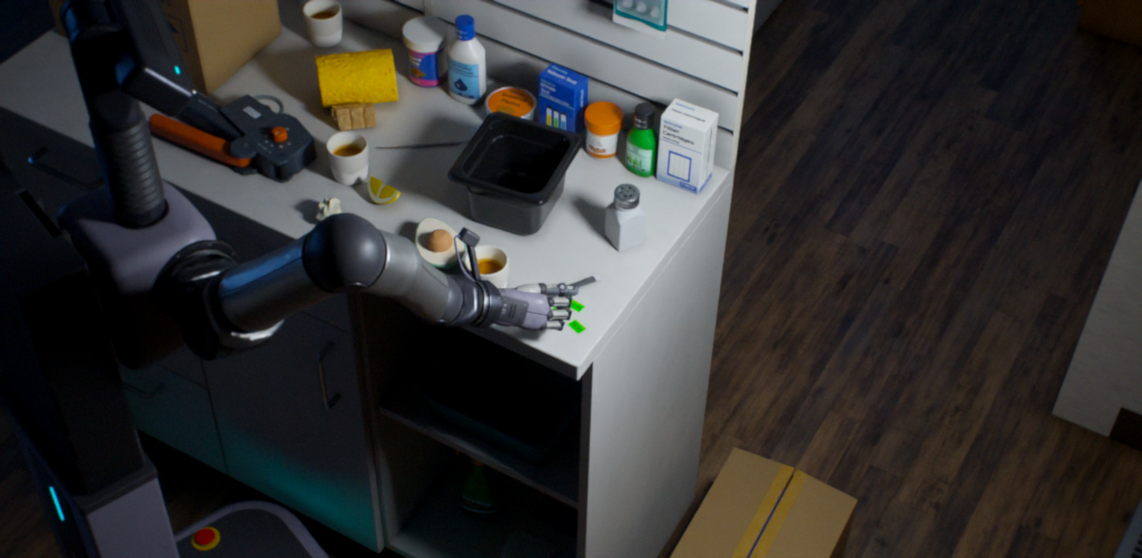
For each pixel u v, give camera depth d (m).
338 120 2.466
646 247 2.319
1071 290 3.550
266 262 1.810
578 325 2.203
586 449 2.351
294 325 2.522
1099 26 4.213
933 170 3.827
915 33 4.217
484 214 2.319
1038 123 3.963
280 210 2.352
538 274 2.273
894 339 3.429
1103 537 3.078
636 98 2.454
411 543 2.886
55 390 1.909
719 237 2.538
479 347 2.677
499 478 2.996
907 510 3.106
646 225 2.352
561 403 2.621
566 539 2.902
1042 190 3.786
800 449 3.205
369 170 2.421
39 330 1.836
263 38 2.612
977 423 3.269
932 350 3.409
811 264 3.586
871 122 3.950
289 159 2.376
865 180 3.795
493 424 2.500
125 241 1.941
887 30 4.224
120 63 1.731
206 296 1.875
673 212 2.374
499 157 2.403
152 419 3.016
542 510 2.938
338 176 2.383
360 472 2.724
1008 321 3.477
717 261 2.583
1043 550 3.051
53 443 2.087
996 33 4.224
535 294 2.097
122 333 1.990
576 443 2.567
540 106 2.467
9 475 3.108
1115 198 3.772
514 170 2.420
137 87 1.722
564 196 2.393
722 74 2.327
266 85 2.558
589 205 2.380
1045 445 3.233
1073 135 3.933
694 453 2.957
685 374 2.677
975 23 4.254
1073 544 3.063
